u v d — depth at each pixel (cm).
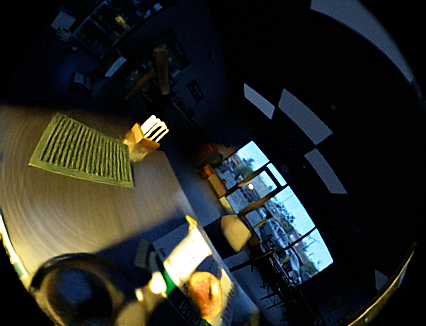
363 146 78.4
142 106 53.5
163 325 6.9
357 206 118.3
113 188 16.8
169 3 63.1
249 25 104.7
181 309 10.8
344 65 50.3
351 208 136.2
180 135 338.4
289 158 305.3
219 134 444.7
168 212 26.2
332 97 90.3
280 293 148.7
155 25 110.7
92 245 8.6
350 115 79.3
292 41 80.9
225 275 25.9
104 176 16.1
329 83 82.0
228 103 399.7
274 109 224.9
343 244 189.7
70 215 8.0
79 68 17.3
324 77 82.7
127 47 119.5
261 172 374.5
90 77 22.1
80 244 7.3
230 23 123.9
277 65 133.5
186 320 9.5
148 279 11.6
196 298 12.8
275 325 100.5
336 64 57.8
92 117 19.0
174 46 161.5
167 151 272.4
